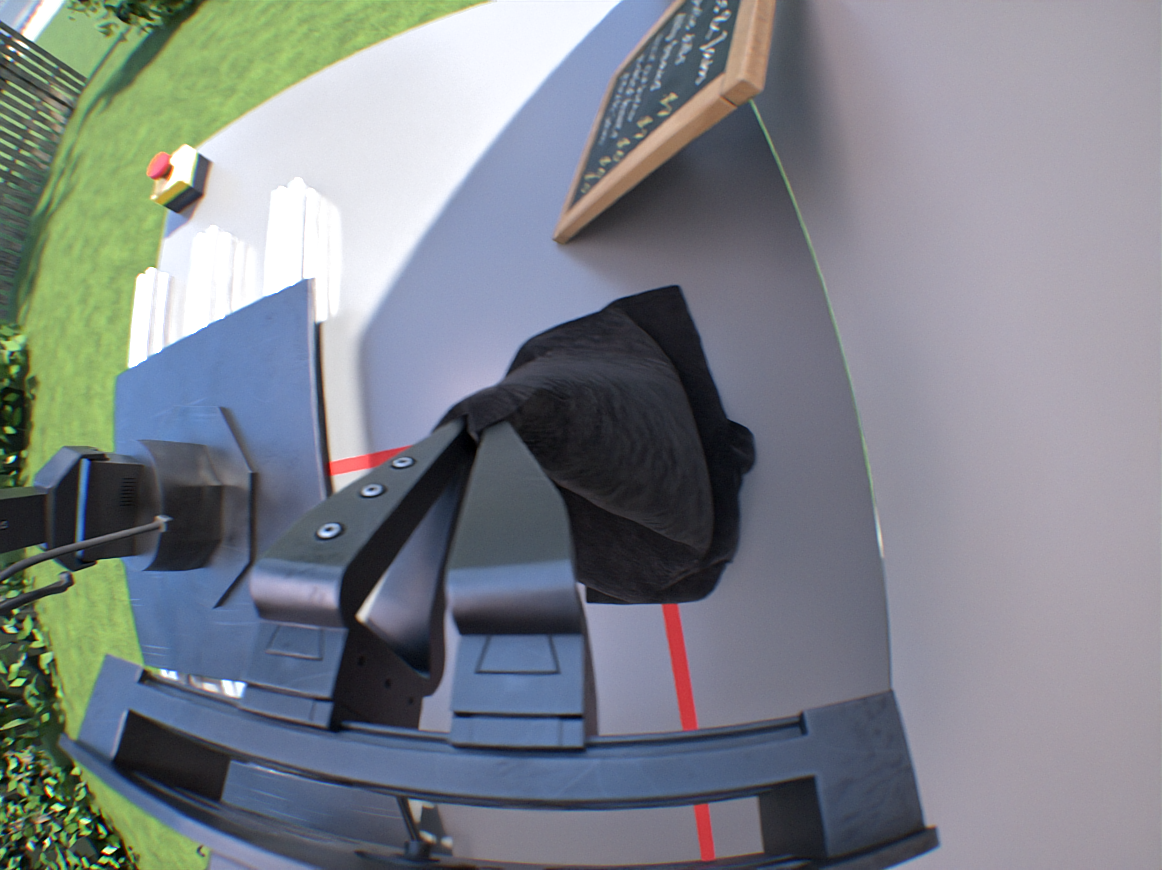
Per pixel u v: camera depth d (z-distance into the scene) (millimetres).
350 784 66
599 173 330
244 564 368
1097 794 83
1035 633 151
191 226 498
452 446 117
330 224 448
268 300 397
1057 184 103
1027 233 129
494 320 405
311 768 53
